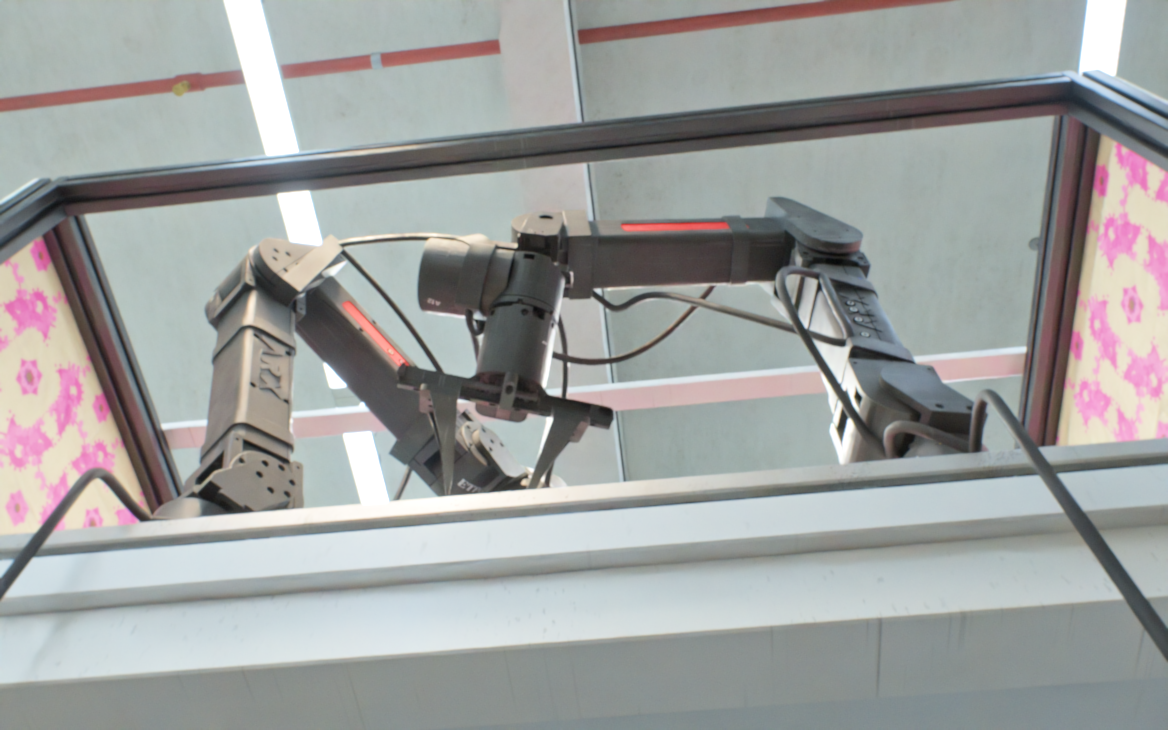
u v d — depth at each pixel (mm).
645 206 2562
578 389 1371
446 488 744
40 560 525
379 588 492
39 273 1204
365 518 548
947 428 617
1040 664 450
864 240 2604
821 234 867
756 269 919
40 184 1199
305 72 2305
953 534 477
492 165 1171
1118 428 1171
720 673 453
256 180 1190
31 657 474
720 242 894
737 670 452
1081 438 1273
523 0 1705
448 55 2284
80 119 2462
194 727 472
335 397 2568
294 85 2419
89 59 2392
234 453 690
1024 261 2630
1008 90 1126
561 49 1743
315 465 2956
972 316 2708
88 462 1273
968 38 2357
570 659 450
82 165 2518
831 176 2521
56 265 1235
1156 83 2405
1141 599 375
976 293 2675
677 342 2752
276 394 772
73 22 2351
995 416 2861
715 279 912
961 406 618
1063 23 2340
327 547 509
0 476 1098
